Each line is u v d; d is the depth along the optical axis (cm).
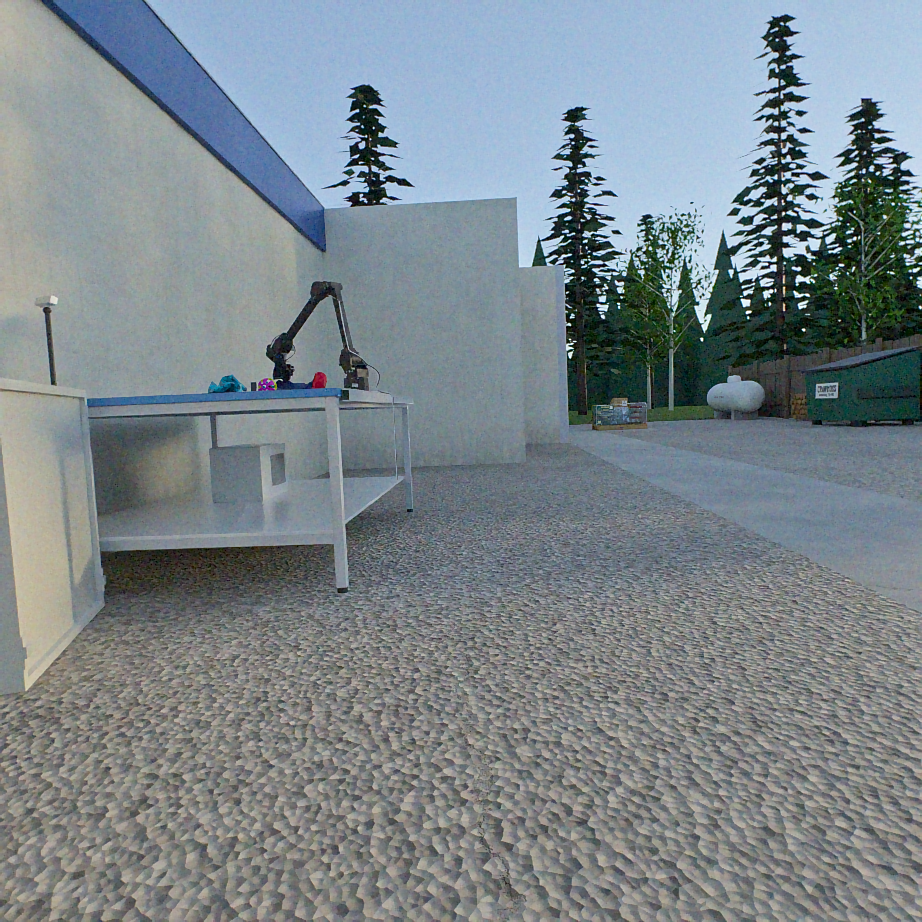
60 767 122.7
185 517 278.4
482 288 742.9
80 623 203.4
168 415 358.6
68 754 127.4
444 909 83.8
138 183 362.4
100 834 102.1
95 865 94.9
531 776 113.1
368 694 148.9
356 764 119.4
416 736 128.7
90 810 108.6
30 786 116.6
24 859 96.9
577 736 126.1
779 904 82.3
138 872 93.1
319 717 138.6
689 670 154.8
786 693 140.7
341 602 222.9
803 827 96.8
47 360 283.5
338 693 150.1
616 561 264.5
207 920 83.6
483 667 161.7
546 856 92.9
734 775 110.9
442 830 99.6
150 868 93.8
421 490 530.3
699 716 132.1
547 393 1115.2
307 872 91.6
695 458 716.9
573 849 94.1
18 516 165.6
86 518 222.7
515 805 105.1
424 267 744.1
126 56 346.0
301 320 323.0
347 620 203.1
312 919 83.0
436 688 150.6
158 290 379.7
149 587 254.2
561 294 1100.7
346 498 319.1
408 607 214.0
